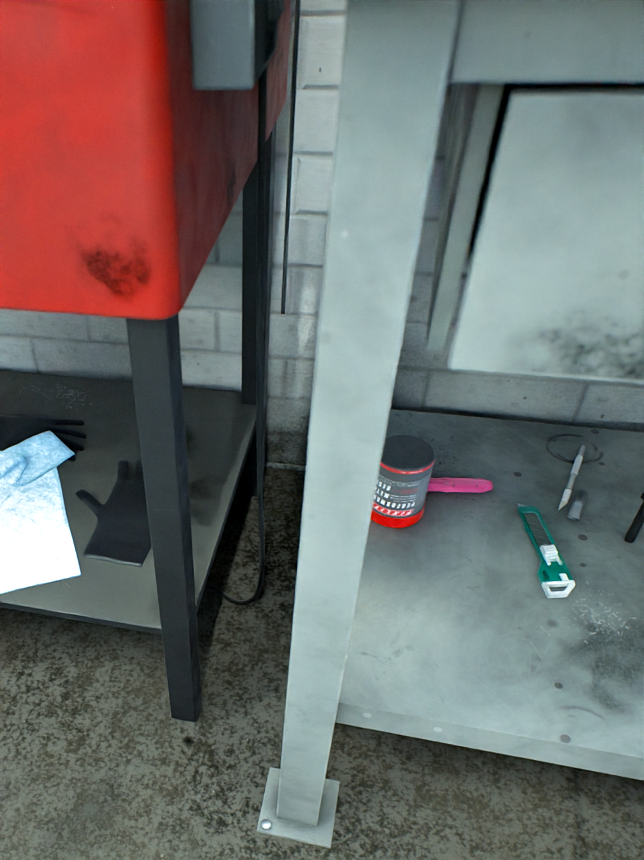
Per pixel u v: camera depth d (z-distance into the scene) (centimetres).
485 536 98.4
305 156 102.1
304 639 68.7
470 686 83.6
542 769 98.1
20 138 53.4
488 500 102.7
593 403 116.3
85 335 131.8
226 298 119.9
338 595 63.3
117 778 101.9
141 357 65.3
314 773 85.3
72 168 54.0
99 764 103.5
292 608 119.0
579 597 90.6
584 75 34.8
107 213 55.7
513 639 87.3
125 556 101.7
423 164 38.7
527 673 84.2
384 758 100.9
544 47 34.4
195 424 120.3
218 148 64.7
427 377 120.5
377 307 44.7
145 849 95.1
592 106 35.5
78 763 103.9
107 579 99.6
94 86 49.7
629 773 79.0
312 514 57.6
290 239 110.6
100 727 107.4
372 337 46.1
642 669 83.4
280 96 88.4
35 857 95.5
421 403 124.1
